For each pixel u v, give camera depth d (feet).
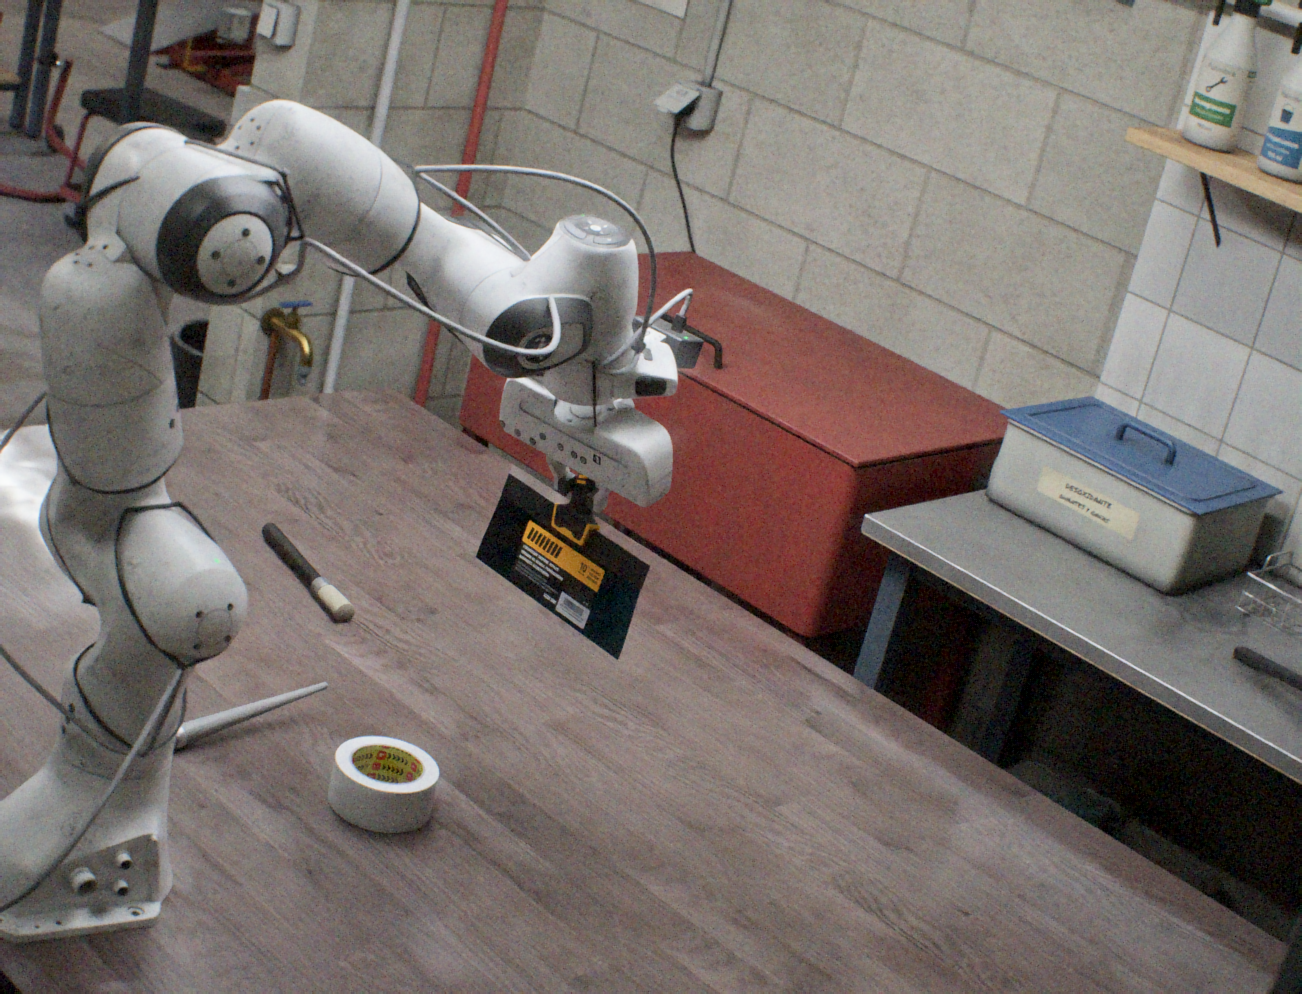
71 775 6.064
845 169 11.531
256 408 10.224
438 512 9.580
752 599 10.082
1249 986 7.299
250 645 7.986
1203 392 10.128
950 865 7.669
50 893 6.008
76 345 5.389
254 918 6.358
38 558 8.211
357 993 6.135
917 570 9.463
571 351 6.441
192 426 9.828
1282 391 9.825
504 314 6.299
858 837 7.713
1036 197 10.697
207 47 27.596
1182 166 10.059
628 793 7.632
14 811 6.073
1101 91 10.350
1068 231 10.588
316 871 6.684
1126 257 10.369
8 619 7.696
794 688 8.754
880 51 11.269
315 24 11.768
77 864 6.024
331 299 12.757
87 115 19.240
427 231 6.405
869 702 8.792
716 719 8.334
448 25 12.490
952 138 11.015
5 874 5.966
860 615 10.125
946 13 10.941
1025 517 9.846
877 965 6.933
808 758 8.205
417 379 13.584
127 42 27.231
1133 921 7.568
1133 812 10.692
